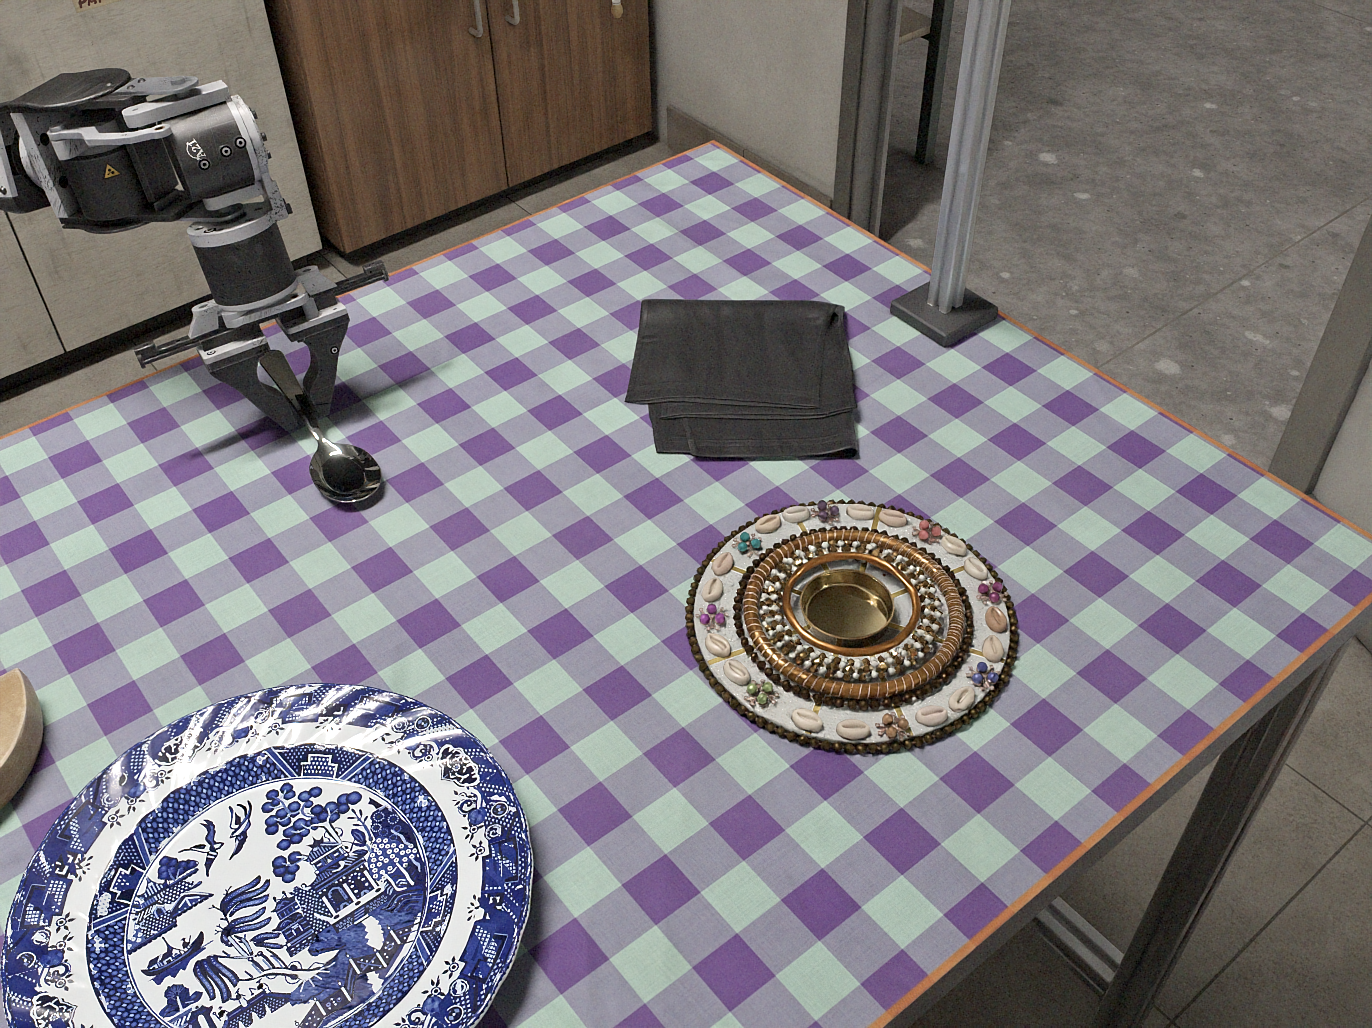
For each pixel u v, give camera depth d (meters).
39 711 0.734
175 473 0.897
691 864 0.677
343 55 2.239
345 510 0.869
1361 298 1.659
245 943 0.640
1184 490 0.872
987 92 0.880
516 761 0.724
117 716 0.749
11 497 0.882
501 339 1.001
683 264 1.071
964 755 0.723
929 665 0.748
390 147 2.401
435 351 0.992
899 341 0.993
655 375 0.959
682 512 0.863
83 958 0.624
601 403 0.945
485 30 2.393
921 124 2.730
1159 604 0.800
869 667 0.749
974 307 1.003
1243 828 1.031
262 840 0.681
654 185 1.161
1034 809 0.697
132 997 0.618
